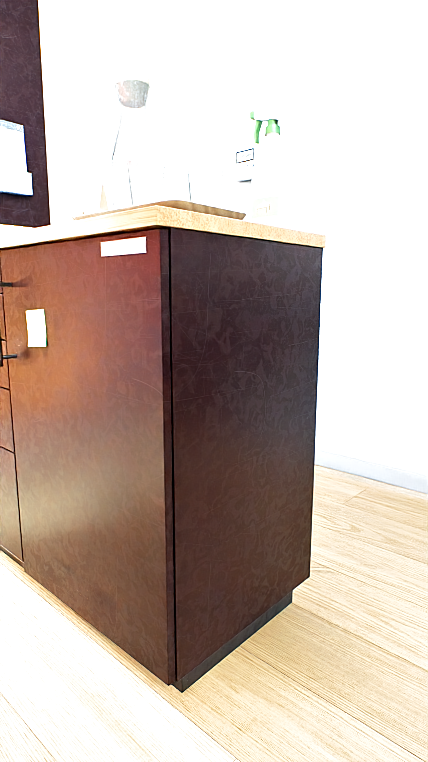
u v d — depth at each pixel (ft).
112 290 2.728
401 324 6.176
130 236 2.561
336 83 6.334
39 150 5.794
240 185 7.592
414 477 6.302
